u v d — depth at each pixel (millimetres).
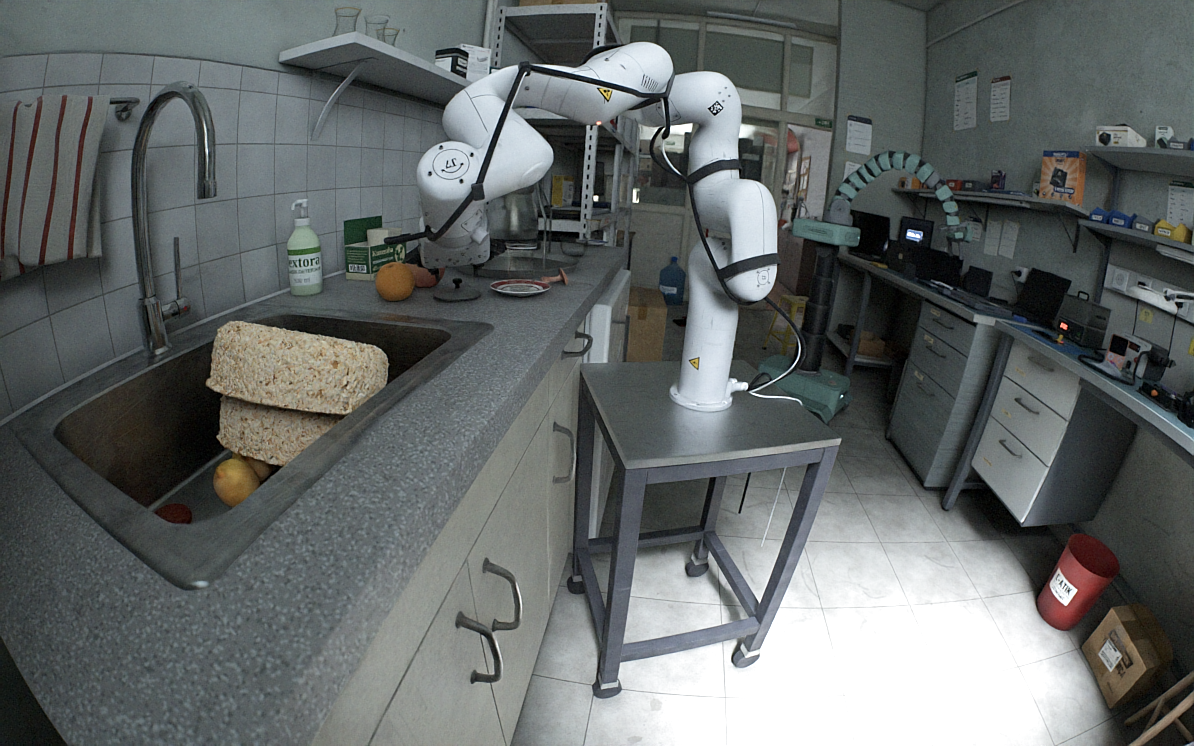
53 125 198
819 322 2382
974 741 701
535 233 1406
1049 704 712
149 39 331
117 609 134
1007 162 1971
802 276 5595
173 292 519
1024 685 811
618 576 783
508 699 680
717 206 711
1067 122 1398
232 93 539
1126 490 1059
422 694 356
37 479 178
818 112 5767
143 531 191
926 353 1958
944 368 1786
